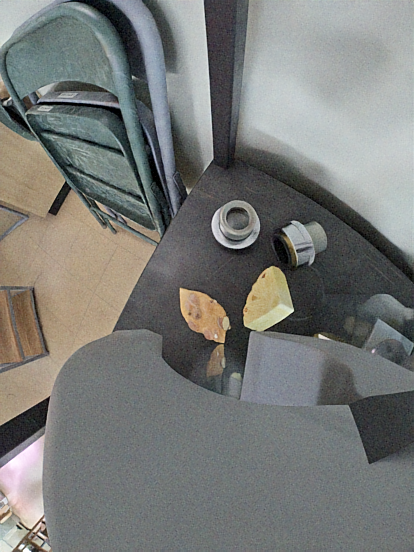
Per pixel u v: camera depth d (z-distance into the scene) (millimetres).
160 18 92
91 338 977
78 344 979
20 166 608
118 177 404
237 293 261
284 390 64
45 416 119
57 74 167
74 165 464
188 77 183
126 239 998
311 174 261
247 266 262
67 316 992
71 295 997
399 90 67
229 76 113
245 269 262
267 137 239
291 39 84
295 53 98
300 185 303
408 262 262
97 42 100
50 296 1005
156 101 179
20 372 992
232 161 269
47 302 1005
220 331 252
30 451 948
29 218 1053
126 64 123
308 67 106
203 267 265
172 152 276
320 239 211
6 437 68
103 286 989
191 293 256
